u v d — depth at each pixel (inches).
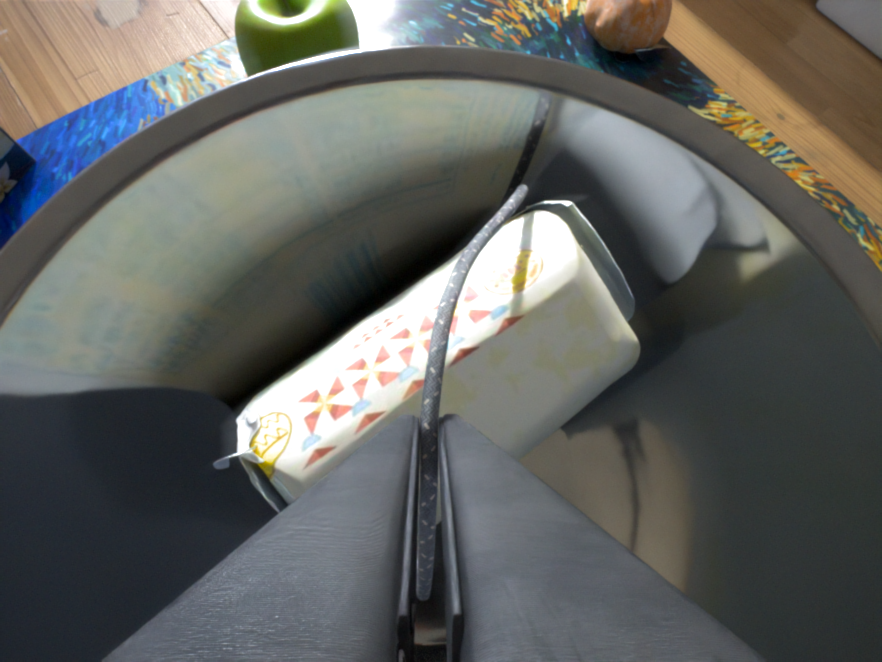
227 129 9.12
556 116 9.87
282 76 9.18
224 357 10.81
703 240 9.89
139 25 15.44
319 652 2.25
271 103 9.21
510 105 9.90
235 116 9.07
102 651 8.15
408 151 10.60
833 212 14.03
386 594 2.72
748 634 8.83
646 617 2.46
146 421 9.77
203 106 8.89
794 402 9.26
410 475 4.27
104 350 9.13
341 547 3.09
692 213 9.81
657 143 9.47
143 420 9.73
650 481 10.87
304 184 10.46
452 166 10.86
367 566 2.91
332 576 2.80
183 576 9.55
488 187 11.10
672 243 10.29
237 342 10.94
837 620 8.01
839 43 57.40
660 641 2.31
